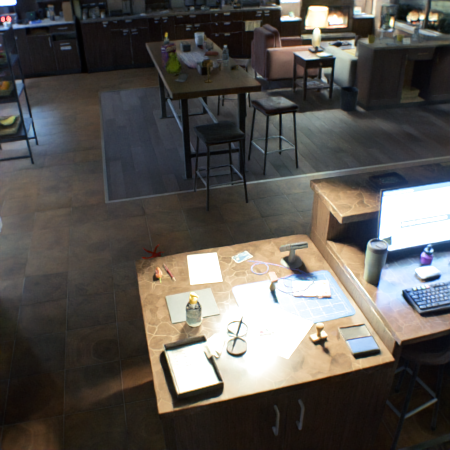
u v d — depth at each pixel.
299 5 8.743
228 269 2.173
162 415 1.543
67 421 2.412
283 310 1.933
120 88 7.359
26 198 4.444
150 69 8.281
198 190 4.489
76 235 3.891
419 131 5.630
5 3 7.625
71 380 2.640
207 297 2.009
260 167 4.873
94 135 5.730
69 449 2.275
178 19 8.014
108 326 3.001
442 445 2.233
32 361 2.760
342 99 6.212
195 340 1.794
